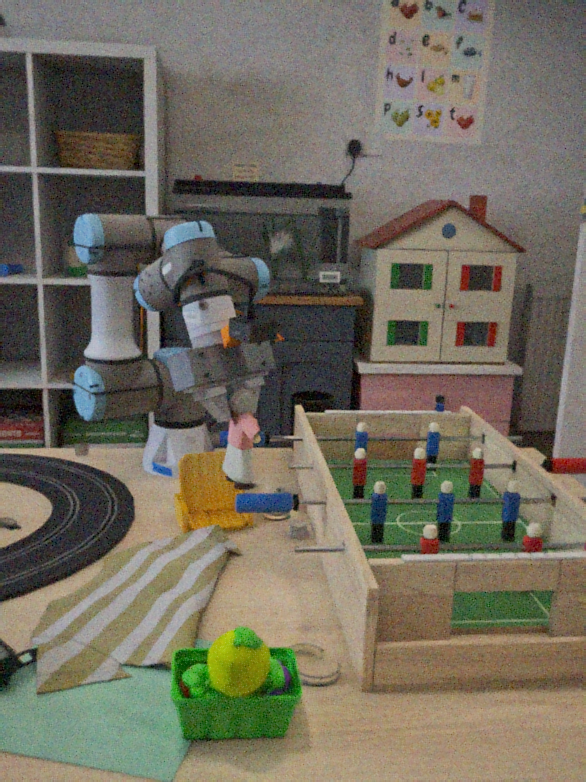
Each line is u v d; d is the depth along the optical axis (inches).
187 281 36.41
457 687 29.39
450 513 38.65
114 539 40.63
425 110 113.02
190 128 110.47
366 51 110.27
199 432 51.52
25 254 112.50
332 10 108.47
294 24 108.43
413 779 24.68
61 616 33.38
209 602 35.17
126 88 108.32
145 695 28.31
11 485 48.57
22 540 40.16
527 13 111.16
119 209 112.25
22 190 110.29
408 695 28.93
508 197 117.47
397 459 54.43
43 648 29.82
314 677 29.17
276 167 112.99
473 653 29.08
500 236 104.04
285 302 102.15
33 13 104.82
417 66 111.39
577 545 33.94
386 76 111.31
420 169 115.12
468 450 52.46
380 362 107.54
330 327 104.39
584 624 31.47
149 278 39.30
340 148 113.23
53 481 48.70
